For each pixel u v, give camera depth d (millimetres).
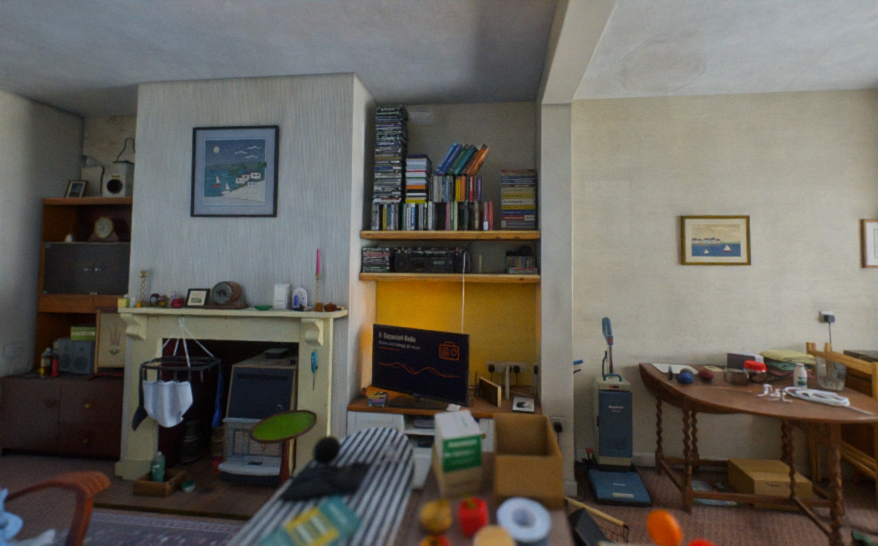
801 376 1827
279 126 2136
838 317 2213
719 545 1643
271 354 2179
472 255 2458
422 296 2481
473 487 1003
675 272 2321
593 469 2236
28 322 2482
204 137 2164
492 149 2476
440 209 2495
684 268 2316
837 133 2260
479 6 1552
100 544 1613
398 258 2181
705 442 2258
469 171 2172
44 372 2334
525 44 1822
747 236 2271
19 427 2304
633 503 1890
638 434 2300
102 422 2246
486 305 2434
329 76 2118
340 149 2091
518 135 2463
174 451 2232
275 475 1945
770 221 2277
